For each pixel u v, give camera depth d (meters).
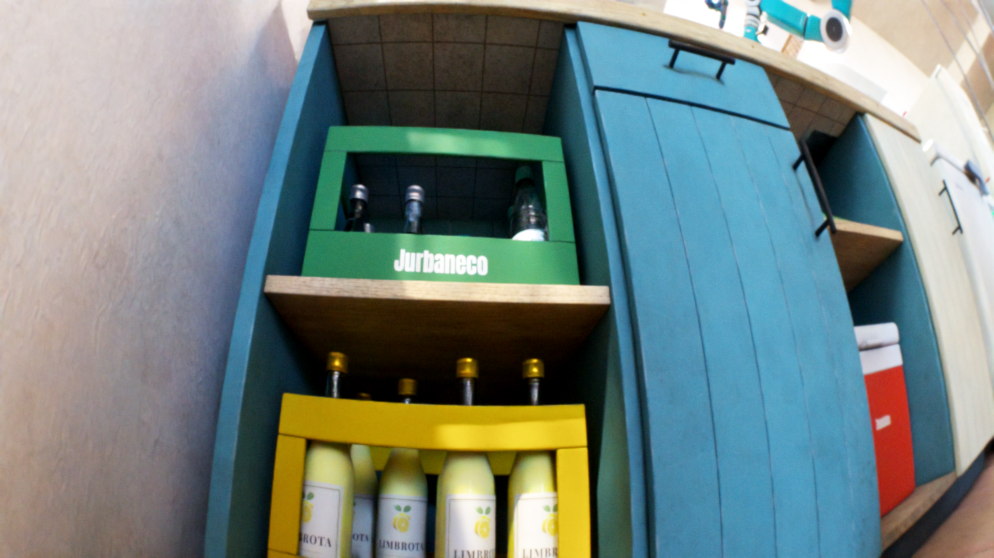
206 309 0.489
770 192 0.505
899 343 0.511
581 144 0.594
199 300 0.472
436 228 1.134
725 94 0.587
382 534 0.533
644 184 0.504
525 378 0.545
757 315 0.427
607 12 0.642
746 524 0.330
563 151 0.699
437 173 1.001
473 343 0.579
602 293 0.477
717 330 0.422
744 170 0.520
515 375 0.692
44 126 0.209
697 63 0.615
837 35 0.648
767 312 0.428
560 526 0.426
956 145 0.800
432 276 0.550
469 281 0.548
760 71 0.625
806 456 0.349
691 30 0.640
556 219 0.589
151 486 0.347
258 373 0.465
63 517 0.213
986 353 0.351
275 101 0.688
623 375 0.427
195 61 0.428
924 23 1.641
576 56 0.632
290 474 0.456
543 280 0.550
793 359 0.400
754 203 0.495
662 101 0.569
